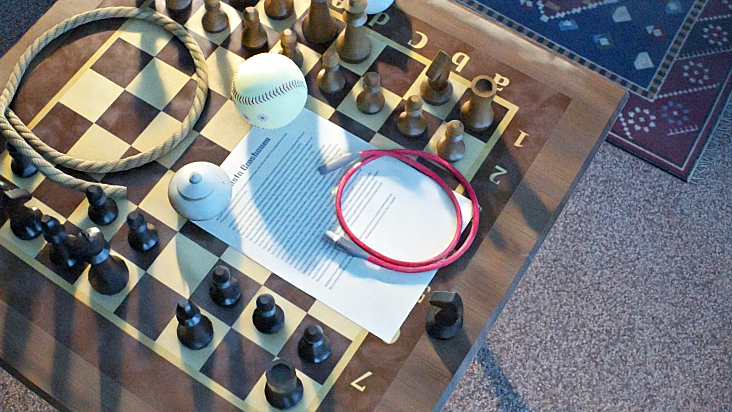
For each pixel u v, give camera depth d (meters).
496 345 1.580
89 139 0.923
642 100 1.819
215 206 0.859
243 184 0.903
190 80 0.960
